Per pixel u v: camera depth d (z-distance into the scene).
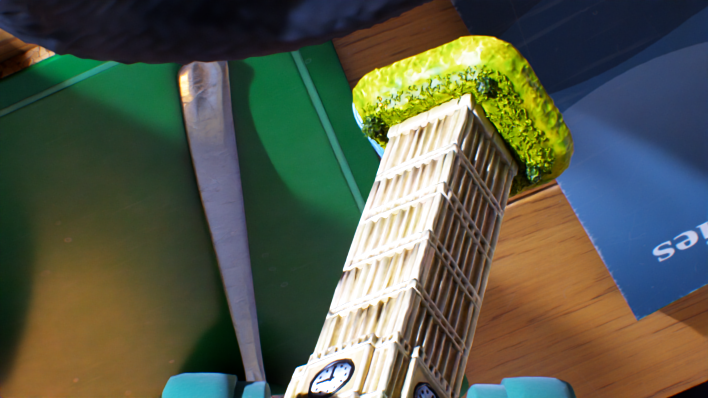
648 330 0.571
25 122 0.393
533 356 0.559
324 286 0.480
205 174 0.421
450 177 0.213
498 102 0.225
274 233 0.454
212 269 0.458
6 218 0.416
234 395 0.168
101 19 0.231
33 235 0.424
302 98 0.418
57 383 0.474
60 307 0.449
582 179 0.475
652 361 0.588
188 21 0.240
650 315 0.563
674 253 0.519
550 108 0.228
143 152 0.414
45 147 0.401
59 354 0.464
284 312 0.483
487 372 0.557
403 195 0.215
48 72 0.383
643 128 0.465
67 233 0.427
